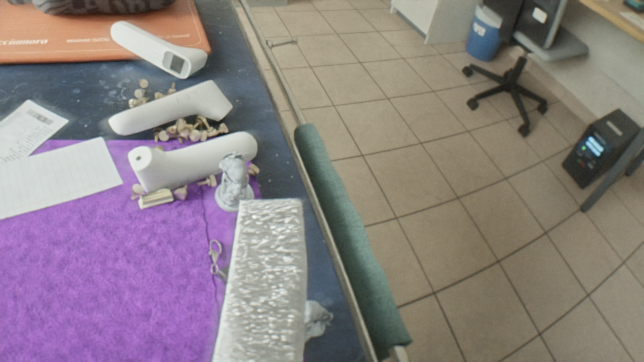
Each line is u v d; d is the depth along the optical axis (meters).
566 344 0.395
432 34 1.908
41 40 0.567
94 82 0.503
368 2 2.459
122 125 0.381
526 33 1.107
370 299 0.253
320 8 2.367
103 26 0.612
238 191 0.302
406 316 0.670
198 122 0.416
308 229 0.298
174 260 0.273
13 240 0.277
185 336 0.210
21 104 0.453
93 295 0.239
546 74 1.473
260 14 2.285
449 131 1.302
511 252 0.741
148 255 0.276
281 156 0.385
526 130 1.168
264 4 2.370
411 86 1.602
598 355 0.320
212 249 0.278
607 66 1.014
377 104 1.504
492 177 1.040
